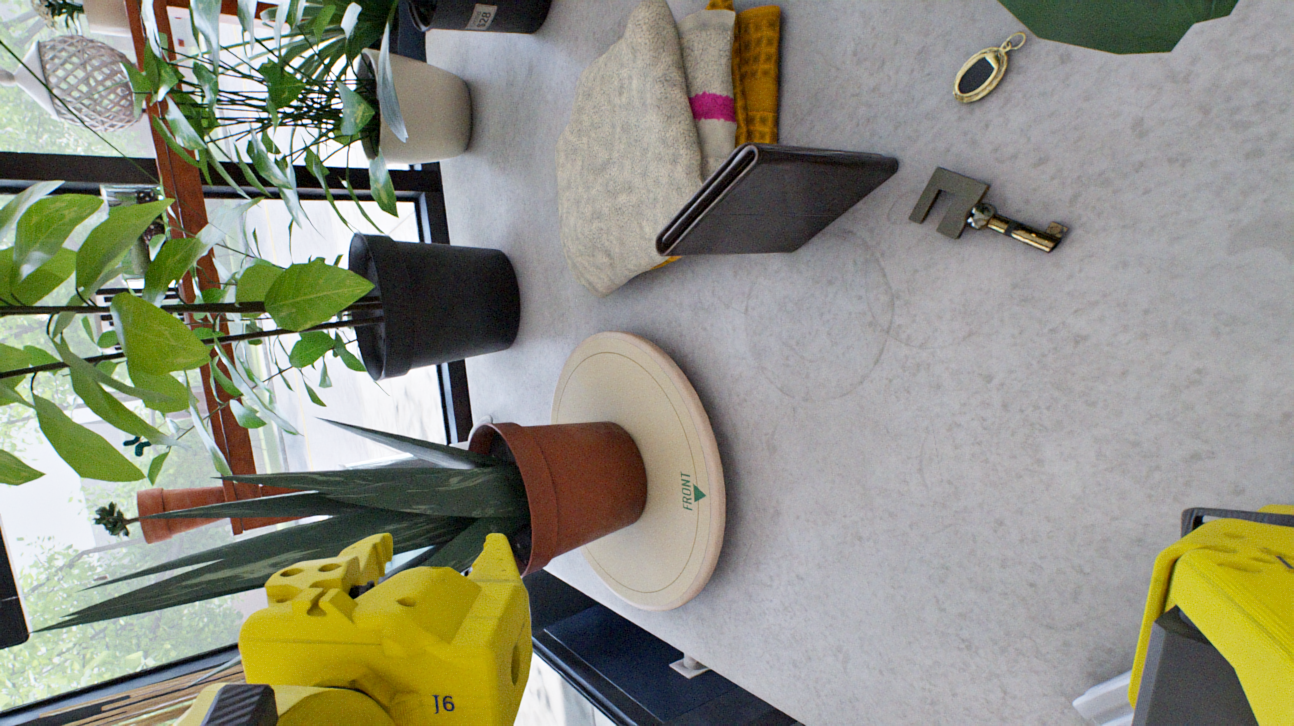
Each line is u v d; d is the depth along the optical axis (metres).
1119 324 0.249
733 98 0.367
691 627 0.538
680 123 0.367
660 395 0.476
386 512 0.431
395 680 0.141
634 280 0.524
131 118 1.185
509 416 0.809
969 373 0.302
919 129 0.302
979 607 0.317
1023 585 0.297
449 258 0.682
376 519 0.424
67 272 0.639
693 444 0.452
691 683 1.324
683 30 0.374
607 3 0.492
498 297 0.702
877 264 0.333
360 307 0.676
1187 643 0.129
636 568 0.550
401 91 0.685
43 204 0.511
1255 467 0.222
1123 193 0.241
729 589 0.485
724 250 0.345
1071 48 0.247
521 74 0.630
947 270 0.302
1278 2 0.200
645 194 0.406
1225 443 0.228
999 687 0.315
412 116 0.699
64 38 1.096
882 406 0.345
